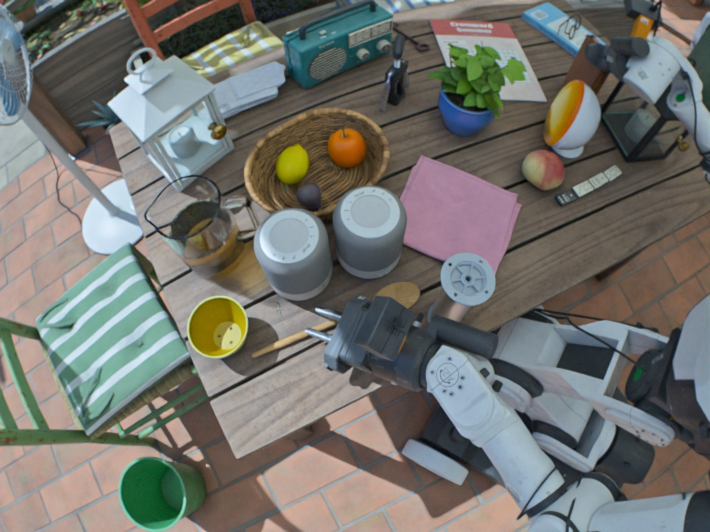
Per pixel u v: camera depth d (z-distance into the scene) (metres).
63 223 1.700
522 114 0.923
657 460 1.526
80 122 1.728
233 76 0.905
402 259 0.871
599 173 0.892
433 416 1.406
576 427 1.209
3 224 1.717
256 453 1.556
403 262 0.870
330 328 0.854
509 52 0.949
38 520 1.521
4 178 1.759
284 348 0.850
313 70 0.874
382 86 0.935
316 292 0.825
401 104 0.926
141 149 0.922
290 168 0.839
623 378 1.574
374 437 1.559
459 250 0.867
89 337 1.092
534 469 0.610
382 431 1.562
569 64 0.953
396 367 0.703
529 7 0.991
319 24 0.815
